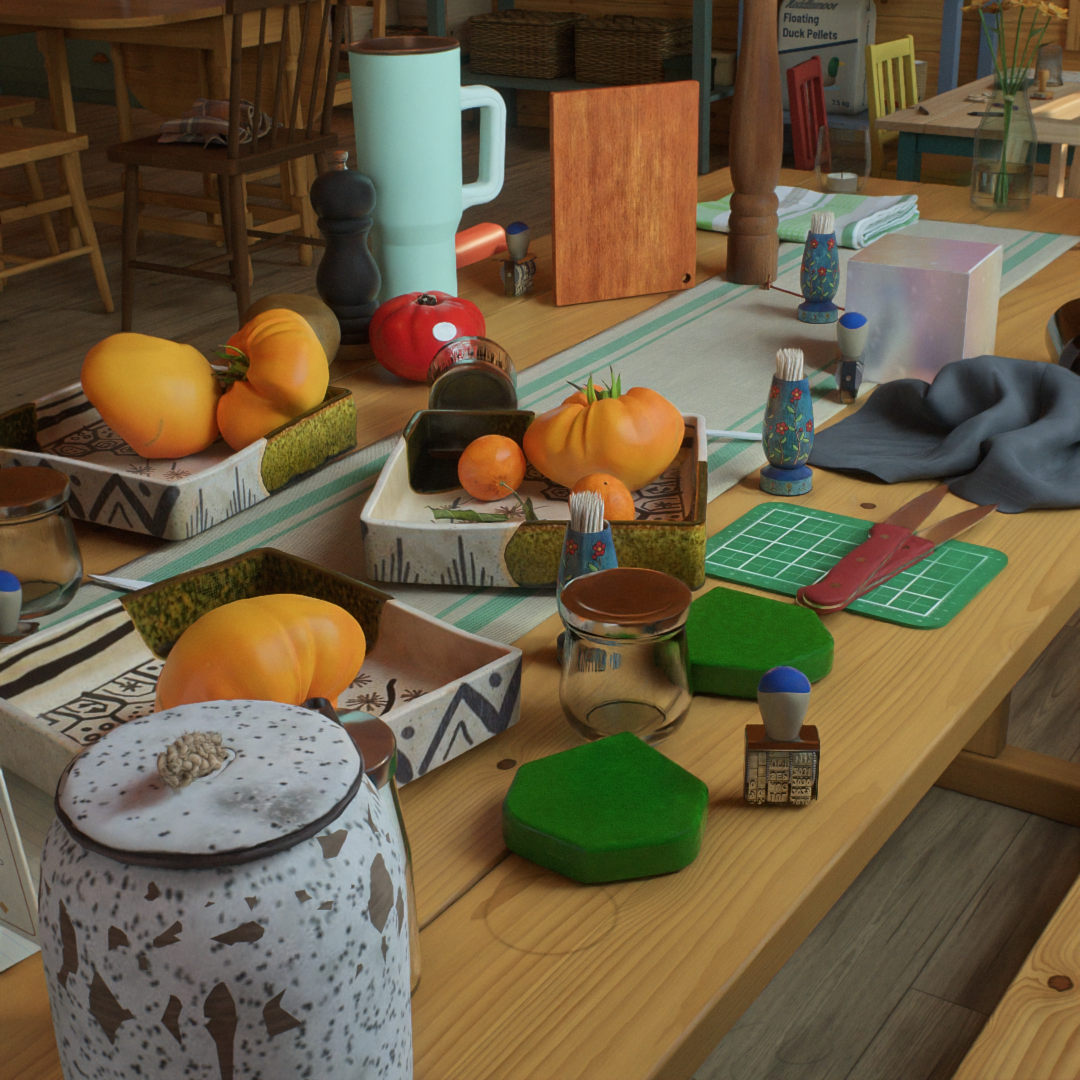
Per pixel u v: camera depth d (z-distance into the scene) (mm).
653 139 1639
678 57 5962
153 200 5086
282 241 4415
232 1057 520
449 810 838
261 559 1004
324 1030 530
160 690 791
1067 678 2515
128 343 1227
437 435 1237
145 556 1126
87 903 516
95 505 1147
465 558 1048
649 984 713
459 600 1055
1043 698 2461
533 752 888
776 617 978
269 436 1188
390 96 1484
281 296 1451
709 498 1199
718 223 1926
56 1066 673
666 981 715
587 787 814
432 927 752
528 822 788
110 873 515
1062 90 4321
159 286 4668
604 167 1630
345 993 532
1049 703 2447
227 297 4551
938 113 4045
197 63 4861
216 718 575
